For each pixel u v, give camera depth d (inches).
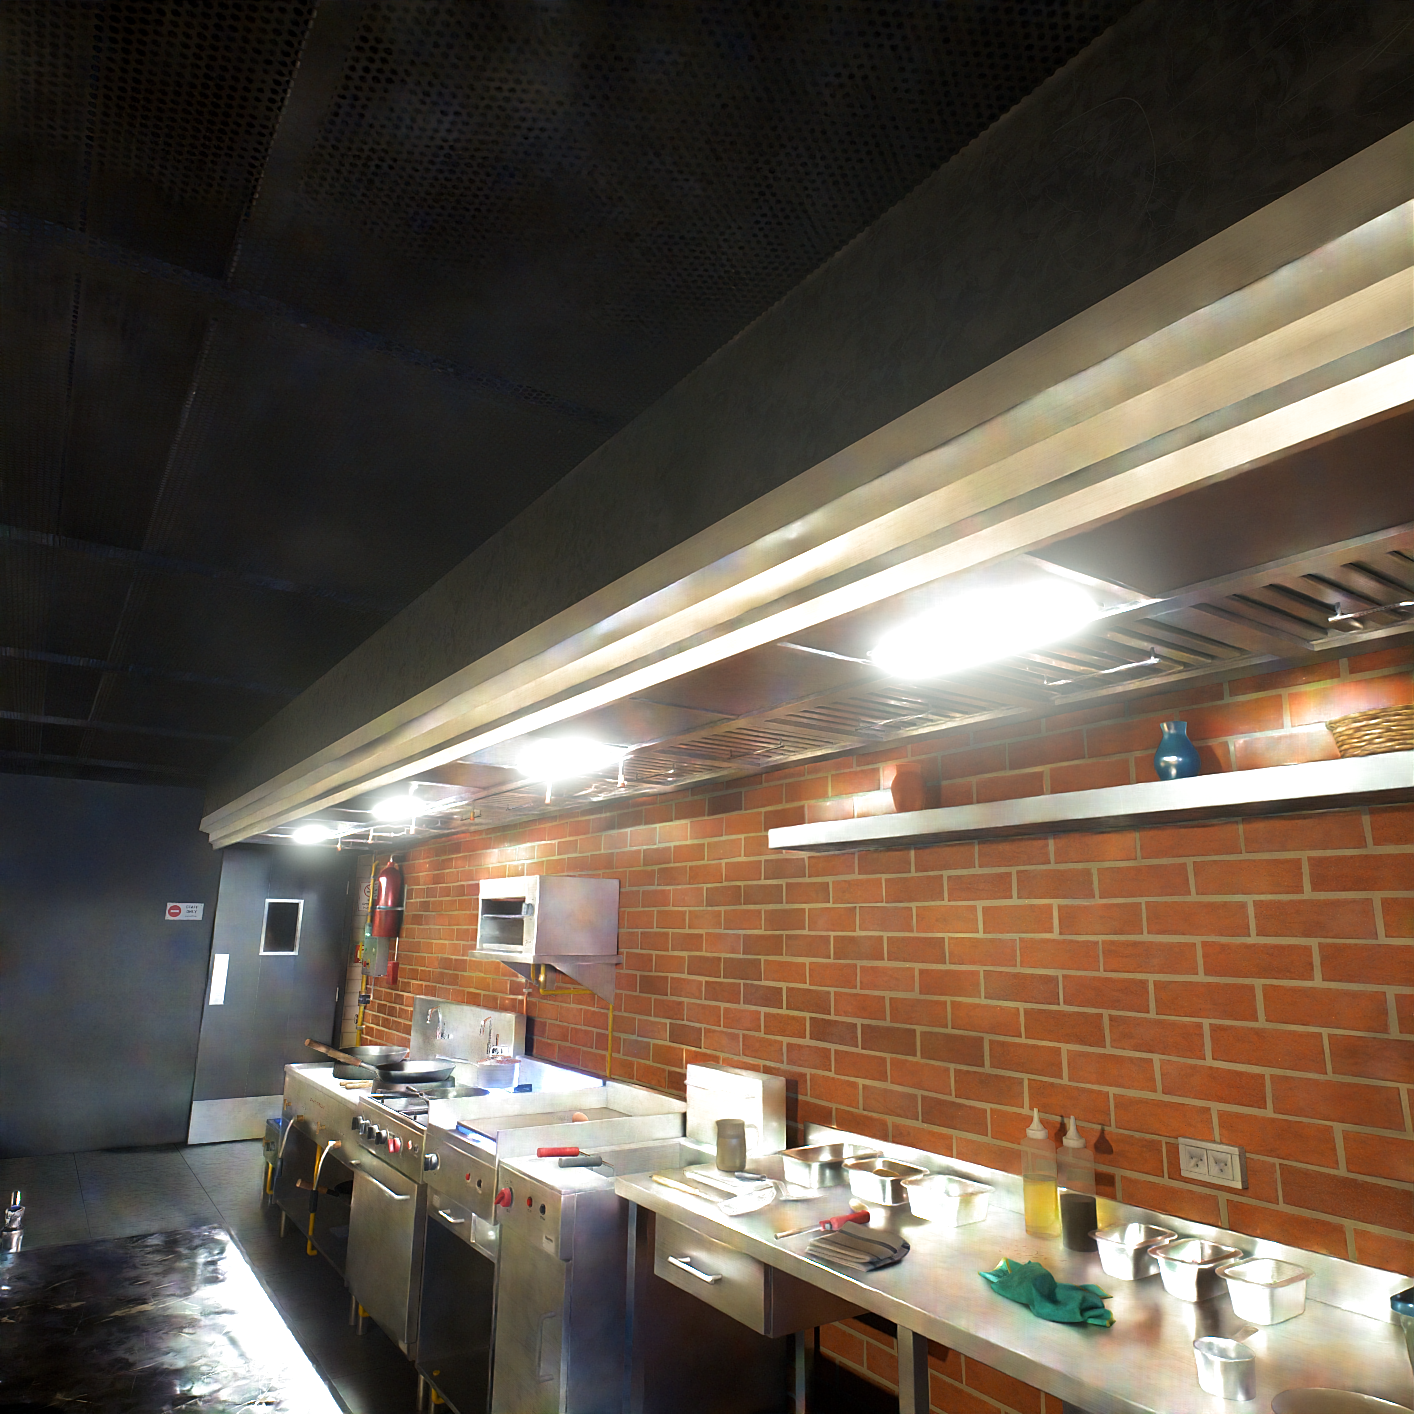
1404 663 69.24
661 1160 117.54
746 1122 113.12
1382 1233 65.59
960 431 46.08
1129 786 77.36
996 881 95.92
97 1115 262.95
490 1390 104.94
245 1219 202.82
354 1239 146.36
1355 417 35.06
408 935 240.02
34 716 190.14
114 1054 267.52
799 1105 114.74
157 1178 234.12
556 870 177.06
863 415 52.74
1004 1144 90.95
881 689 86.65
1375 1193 66.17
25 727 201.04
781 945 121.58
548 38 43.44
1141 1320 63.92
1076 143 43.18
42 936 263.25
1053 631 67.48
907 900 105.17
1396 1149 65.52
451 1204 119.12
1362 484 46.11
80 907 269.19
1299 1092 70.88
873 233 54.28
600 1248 97.57
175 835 285.29
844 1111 108.50
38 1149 254.65
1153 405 40.61
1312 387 35.98
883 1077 104.50
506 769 132.97
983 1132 93.01
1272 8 36.34
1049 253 43.57
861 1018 108.49
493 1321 106.42
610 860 160.90
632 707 94.76
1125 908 84.15
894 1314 66.92
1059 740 92.14
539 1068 161.95
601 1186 98.79
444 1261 126.34
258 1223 200.26
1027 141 45.64
